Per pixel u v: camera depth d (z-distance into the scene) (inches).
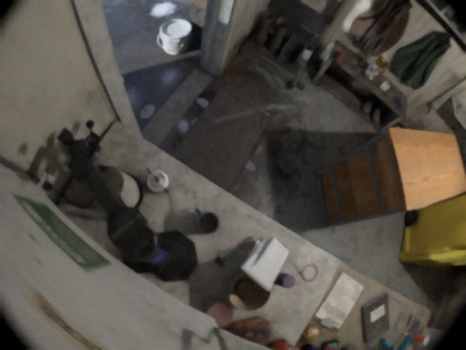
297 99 92.43
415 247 74.41
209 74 88.12
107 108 37.02
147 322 10.58
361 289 44.92
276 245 37.38
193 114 82.60
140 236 20.35
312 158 85.85
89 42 22.89
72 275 9.69
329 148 88.55
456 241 53.32
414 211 81.13
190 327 13.66
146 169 39.19
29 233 9.59
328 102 95.28
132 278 16.97
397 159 45.84
